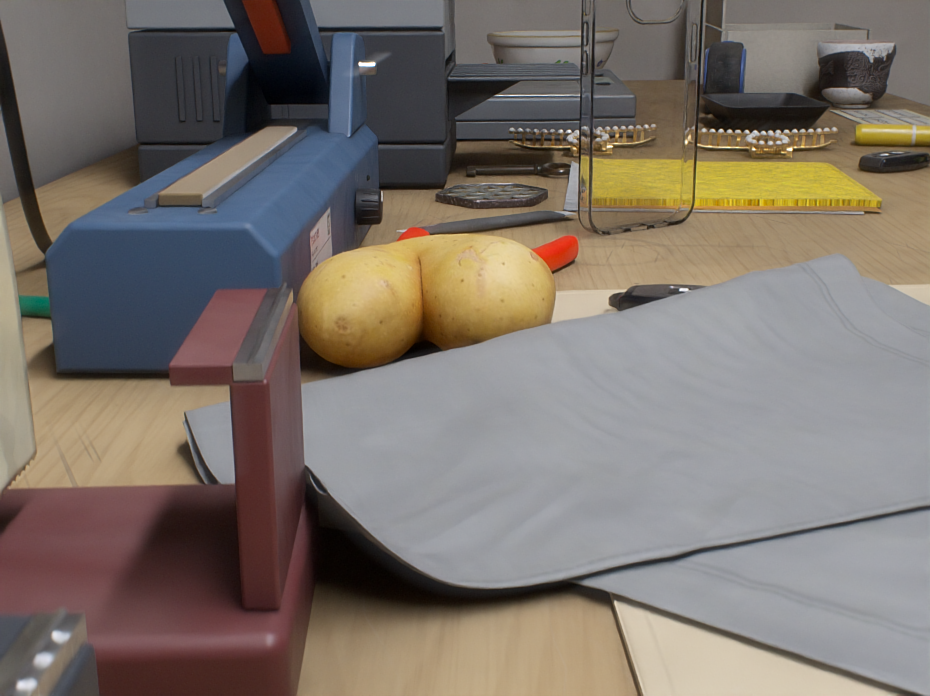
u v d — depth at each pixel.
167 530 0.268
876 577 0.284
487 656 0.261
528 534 0.305
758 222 0.715
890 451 0.353
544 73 0.857
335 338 0.431
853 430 0.369
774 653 0.257
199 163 0.562
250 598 0.232
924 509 0.320
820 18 1.688
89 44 1.003
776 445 0.358
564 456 0.350
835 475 0.336
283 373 0.244
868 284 0.502
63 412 0.411
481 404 0.383
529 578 0.282
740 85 1.261
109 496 0.286
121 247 0.429
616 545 0.295
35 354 0.474
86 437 0.388
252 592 0.232
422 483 0.341
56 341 0.439
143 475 0.358
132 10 0.808
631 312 0.445
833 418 0.379
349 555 0.307
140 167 0.836
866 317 0.477
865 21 1.687
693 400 0.396
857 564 0.291
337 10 0.803
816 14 1.686
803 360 0.436
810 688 0.245
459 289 0.432
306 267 0.482
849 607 0.271
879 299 0.494
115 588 0.243
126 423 0.400
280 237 0.442
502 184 0.826
